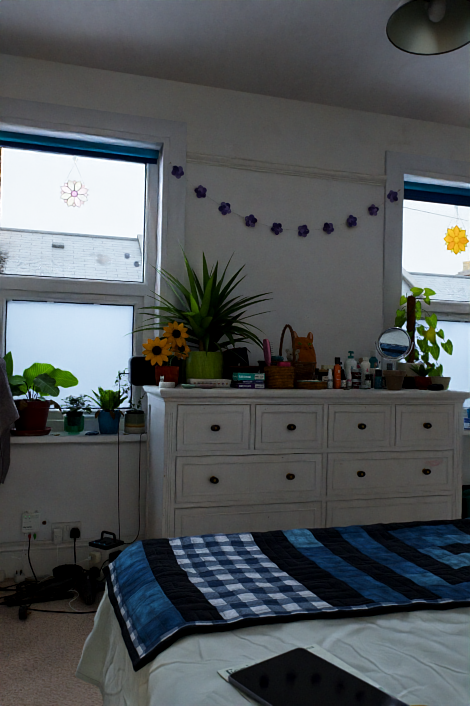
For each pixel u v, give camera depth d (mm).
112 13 2620
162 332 3199
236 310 3044
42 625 2452
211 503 2704
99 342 3284
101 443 3115
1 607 2619
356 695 934
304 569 1503
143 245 3334
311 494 2845
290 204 3431
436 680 1011
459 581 1449
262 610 1252
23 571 2957
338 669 1011
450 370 3936
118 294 3270
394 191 3605
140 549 1619
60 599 2712
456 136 3759
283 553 1628
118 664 1368
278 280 3406
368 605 1291
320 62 3006
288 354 3195
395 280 3602
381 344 3177
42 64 3043
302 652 1067
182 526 2662
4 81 2990
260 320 3373
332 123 3511
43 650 2243
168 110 3229
